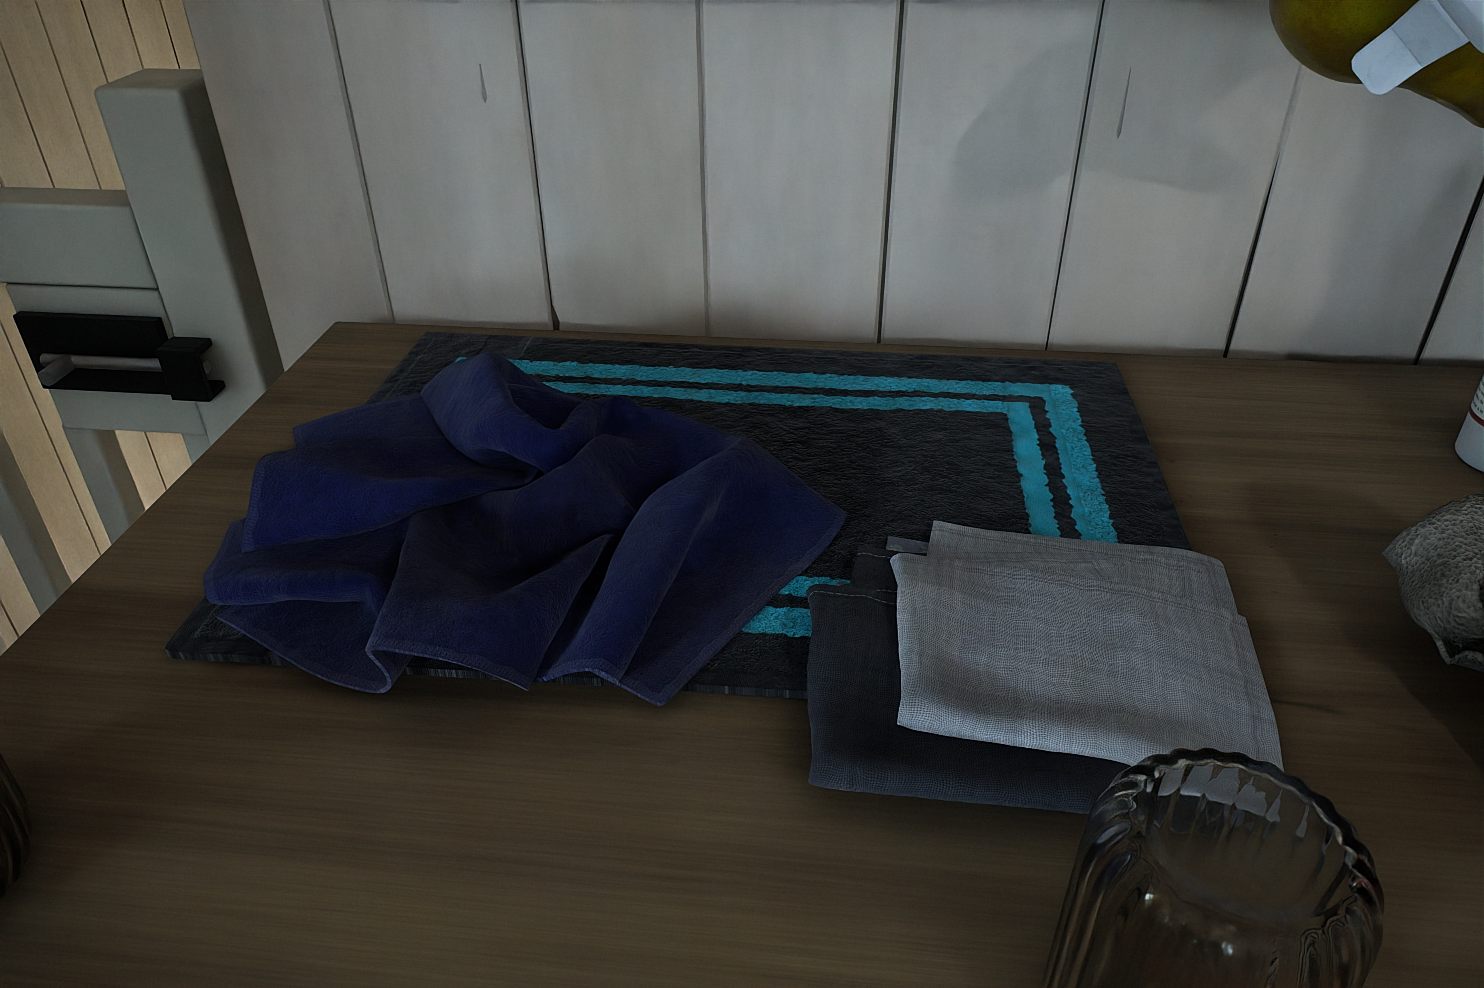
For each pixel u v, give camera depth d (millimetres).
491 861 353
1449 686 416
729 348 659
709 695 416
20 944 330
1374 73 380
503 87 633
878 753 369
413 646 389
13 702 417
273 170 678
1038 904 338
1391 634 442
